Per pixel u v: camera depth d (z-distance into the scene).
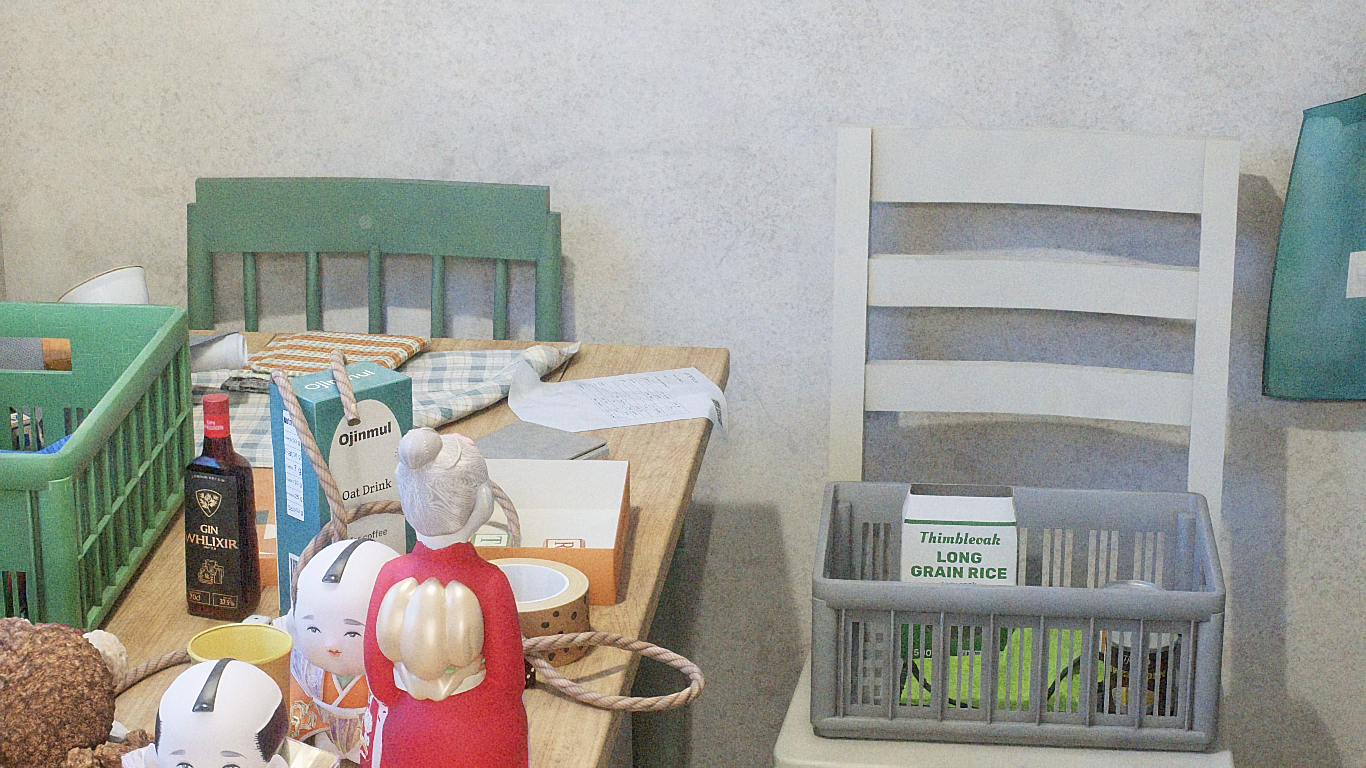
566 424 2.805
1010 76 3.085
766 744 3.346
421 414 2.768
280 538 2.323
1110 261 3.071
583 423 2.808
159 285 3.256
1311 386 3.113
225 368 2.824
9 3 3.176
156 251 3.244
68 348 2.627
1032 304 3.084
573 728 2.159
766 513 3.262
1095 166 3.043
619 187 3.167
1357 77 3.047
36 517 2.225
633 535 2.530
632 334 3.215
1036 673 2.782
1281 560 3.215
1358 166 3.032
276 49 3.161
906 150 3.057
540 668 2.214
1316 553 3.208
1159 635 2.759
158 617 2.356
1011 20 3.068
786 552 3.273
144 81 3.187
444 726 1.938
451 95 3.155
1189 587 3.004
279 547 2.327
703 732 3.350
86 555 2.297
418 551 1.943
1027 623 2.767
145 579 2.433
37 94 3.204
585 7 3.111
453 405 2.803
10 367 2.789
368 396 2.282
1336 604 3.224
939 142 3.054
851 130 3.050
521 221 3.108
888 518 3.028
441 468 1.913
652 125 3.142
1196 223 3.112
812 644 2.792
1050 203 3.064
